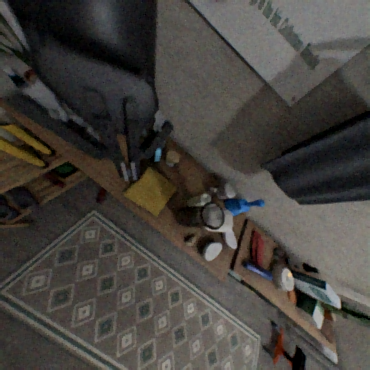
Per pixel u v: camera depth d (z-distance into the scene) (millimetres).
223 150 393
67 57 57
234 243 411
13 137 592
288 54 180
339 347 974
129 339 761
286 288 488
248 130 300
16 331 613
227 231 394
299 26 159
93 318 732
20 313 634
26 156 501
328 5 139
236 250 519
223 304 1081
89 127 285
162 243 1058
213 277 1134
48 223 807
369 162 174
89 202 947
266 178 375
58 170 782
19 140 600
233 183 490
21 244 725
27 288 673
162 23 243
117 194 339
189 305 965
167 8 223
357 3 130
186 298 975
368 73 157
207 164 498
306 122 227
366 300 551
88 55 59
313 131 230
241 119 290
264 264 537
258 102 247
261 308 1220
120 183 353
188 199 431
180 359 825
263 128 277
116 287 826
